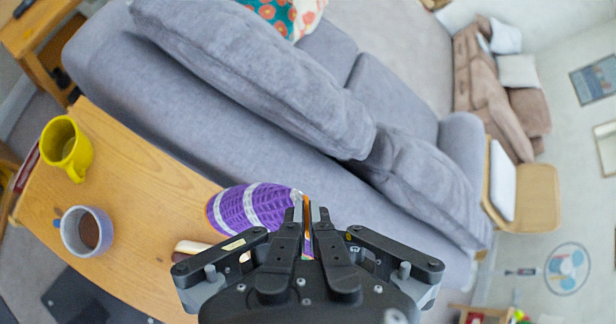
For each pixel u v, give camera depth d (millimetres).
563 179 1493
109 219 319
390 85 1093
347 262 97
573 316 867
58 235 287
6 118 525
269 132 468
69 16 672
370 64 1069
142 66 376
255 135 453
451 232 590
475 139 1057
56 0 359
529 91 1840
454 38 2602
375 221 542
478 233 603
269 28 495
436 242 621
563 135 1624
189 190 434
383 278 115
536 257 1448
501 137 1707
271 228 236
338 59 976
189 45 365
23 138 625
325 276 90
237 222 274
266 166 451
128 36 370
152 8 316
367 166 593
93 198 341
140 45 379
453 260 646
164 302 361
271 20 687
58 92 580
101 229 276
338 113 441
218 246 116
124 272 340
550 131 1594
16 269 488
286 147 477
